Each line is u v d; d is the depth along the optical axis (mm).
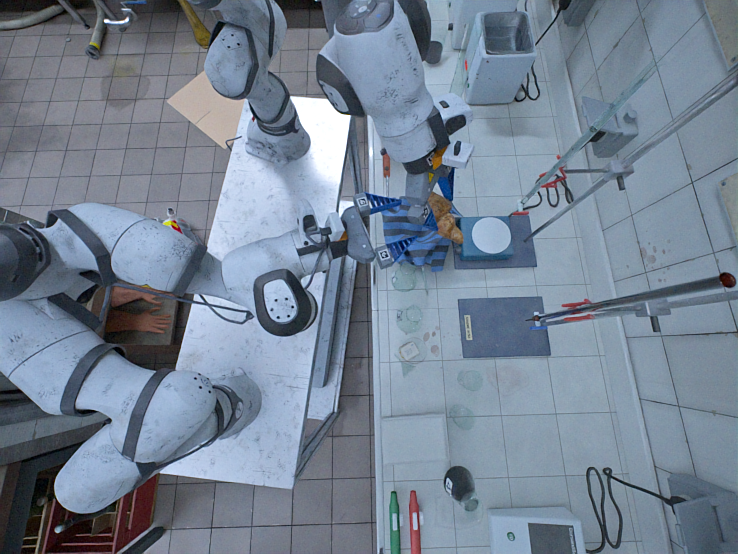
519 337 846
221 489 1564
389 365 843
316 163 1005
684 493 597
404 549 740
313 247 499
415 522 727
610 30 814
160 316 1593
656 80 686
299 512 1538
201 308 891
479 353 836
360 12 321
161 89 2164
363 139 2061
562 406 816
